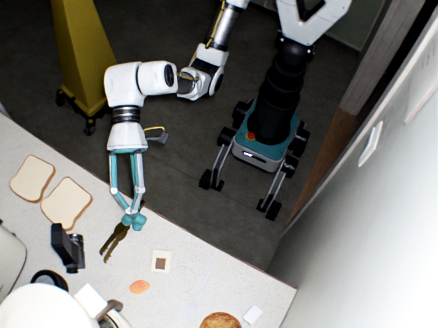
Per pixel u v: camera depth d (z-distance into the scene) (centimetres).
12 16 240.0
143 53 223.9
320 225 89.1
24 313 37.8
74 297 42.2
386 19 149.0
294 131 156.0
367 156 71.8
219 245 167.9
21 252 67.6
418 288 25.8
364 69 181.2
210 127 199.7
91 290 45.2
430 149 38.2
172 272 73.3
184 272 73.6
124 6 248.0
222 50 96.5
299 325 56.3
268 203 163.9
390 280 32.5
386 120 69.6
